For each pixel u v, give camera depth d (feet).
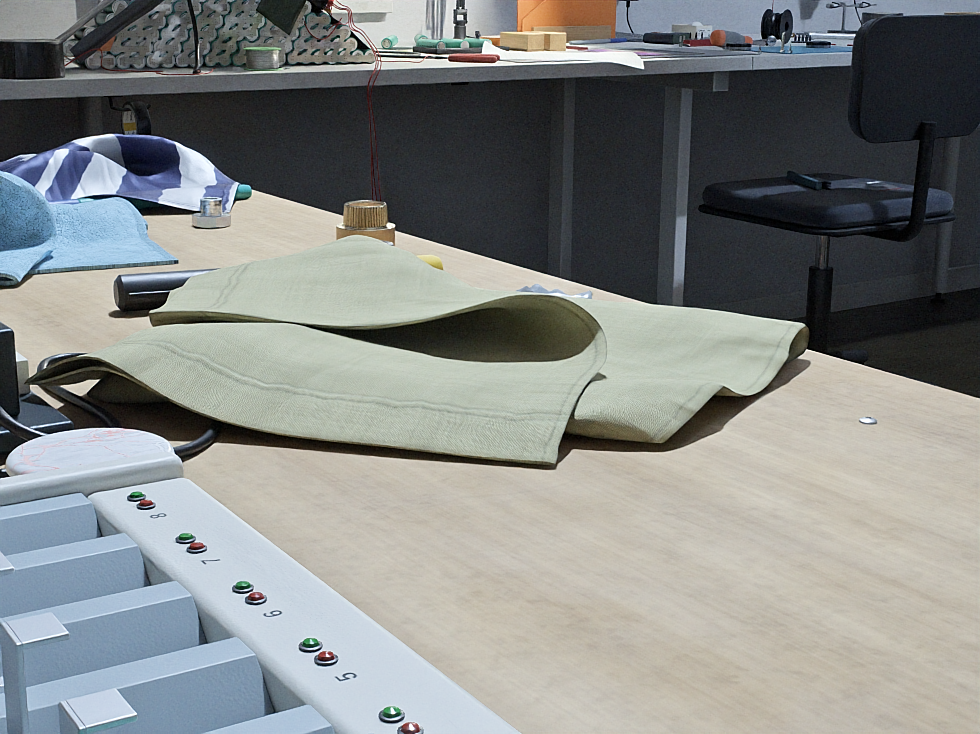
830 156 12.963
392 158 10.502
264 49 7.438
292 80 7.421
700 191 12.204
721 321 1.819
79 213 2.508
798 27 12.413
